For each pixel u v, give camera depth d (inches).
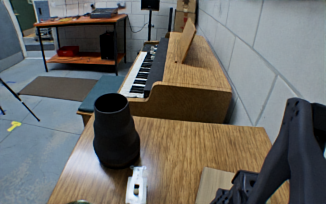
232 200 9.82
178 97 30.52
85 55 113.79
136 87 37.92
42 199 40.77
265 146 16.22
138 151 13.85
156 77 35.64
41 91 86.98
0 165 47.13
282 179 5.39
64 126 67.64
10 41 108.52
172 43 49.57
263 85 21.51
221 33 43.39
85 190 11.18
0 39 100.84
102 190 11.45
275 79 18.65
